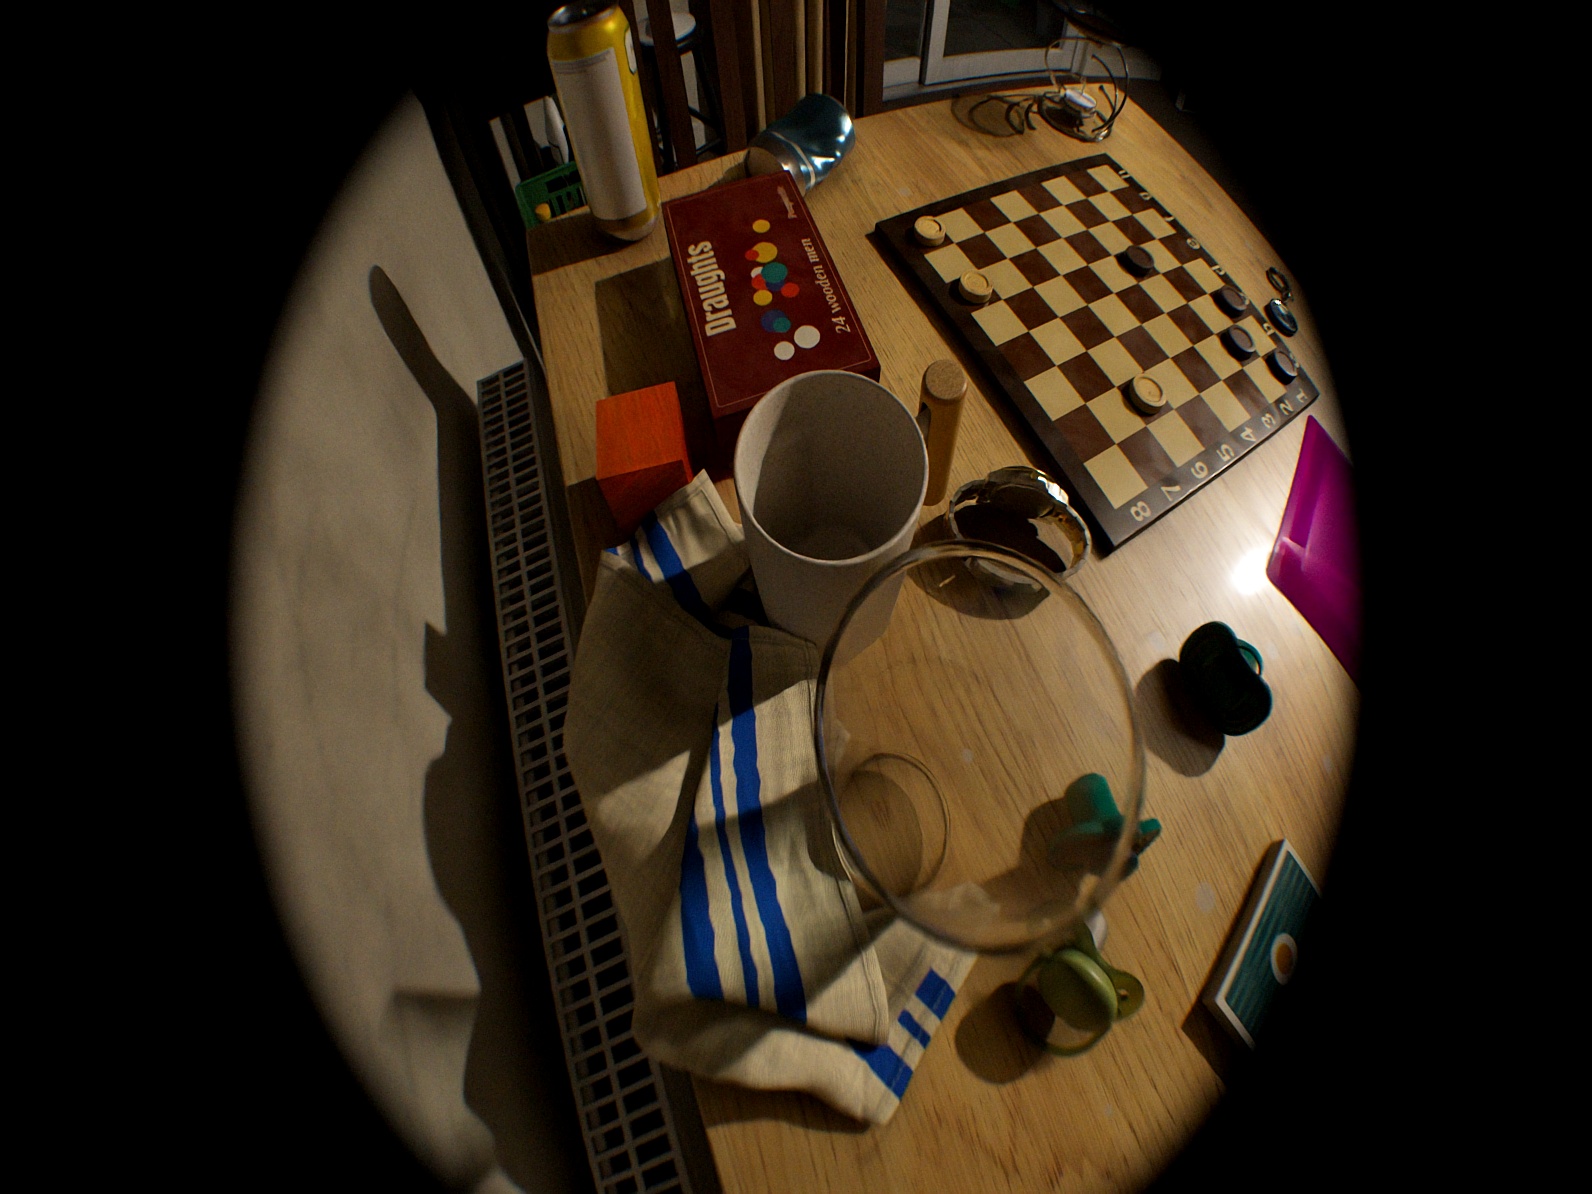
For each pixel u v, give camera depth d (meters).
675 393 0.300
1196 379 0.355
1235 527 0.317
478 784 0.392
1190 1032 0.216
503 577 0.474
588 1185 0.339
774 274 0.345
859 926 0.228
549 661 0.438
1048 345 0.366
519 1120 0.295
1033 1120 0.210
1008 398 0.349
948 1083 0.217
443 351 0.556
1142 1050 0.216
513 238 0.836
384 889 0.254
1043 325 0.374
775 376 0.311
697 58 1.406
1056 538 0.317
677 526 0.307
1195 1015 0.219
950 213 0.427
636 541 0.315
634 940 0.246
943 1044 0.224
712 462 0.344
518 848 0.425
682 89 0.676
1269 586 0.301
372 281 0.409
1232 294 0.385
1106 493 0.318
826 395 0.244
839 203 0.447
